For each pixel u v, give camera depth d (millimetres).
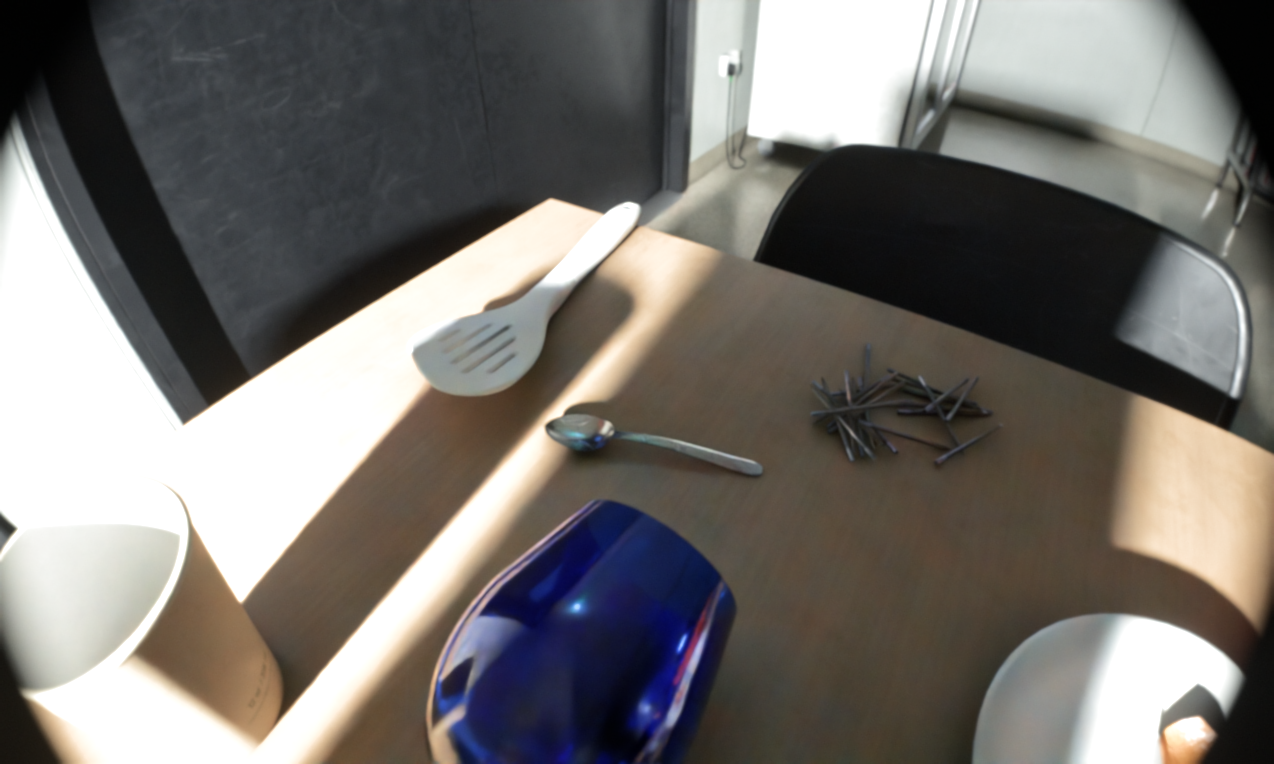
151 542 220
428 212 1414
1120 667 238
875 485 335
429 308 470
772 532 313
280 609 281
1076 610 272
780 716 244
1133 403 380
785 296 476
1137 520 309
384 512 325
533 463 350
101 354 848
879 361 415
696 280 495
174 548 224
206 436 368
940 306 613
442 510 326
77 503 198
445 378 354
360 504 329
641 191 2214
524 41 1454
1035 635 245
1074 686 235
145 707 169
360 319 461
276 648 266
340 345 437
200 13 835
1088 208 490
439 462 351
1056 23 2715
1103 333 517
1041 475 336
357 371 414
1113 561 291
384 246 1343
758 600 284
